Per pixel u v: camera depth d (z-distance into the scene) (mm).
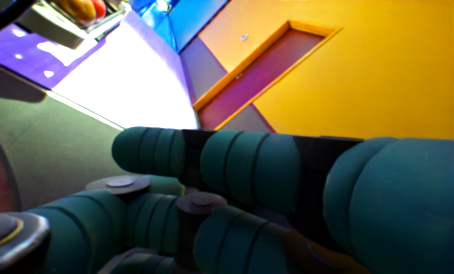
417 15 1414
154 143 75
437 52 1193
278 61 2448
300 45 2325
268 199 52
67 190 806
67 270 51
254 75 2645
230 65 3071
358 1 1910
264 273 52
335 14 2036
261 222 68
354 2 1941
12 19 522
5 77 914
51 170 807
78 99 1199
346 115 1361
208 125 2737
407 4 1520
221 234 64
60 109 1047
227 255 59
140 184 94
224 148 62
